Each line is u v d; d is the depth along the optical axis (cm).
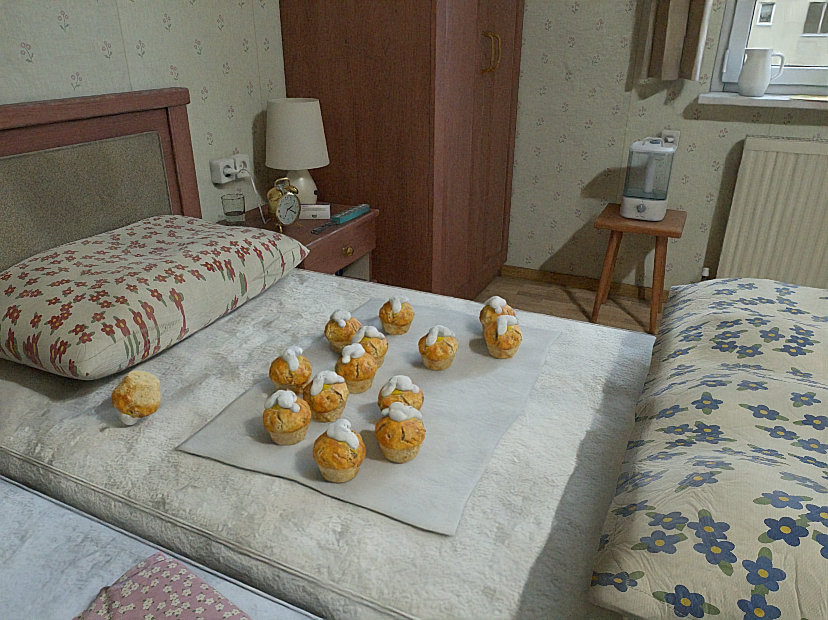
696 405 80.2
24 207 137.9
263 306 148.5
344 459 87.1
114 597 69.9
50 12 141.2
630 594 58.4
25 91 139.4
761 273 249.6
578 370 120.7
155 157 168.0
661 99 252.7
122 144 157.9
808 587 53.8
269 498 87.7
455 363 122.1
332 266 196.7
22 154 135.7
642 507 65.7
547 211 290.6
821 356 89.1
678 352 98.5
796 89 239.8
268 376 118.4
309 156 199.1
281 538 81.2
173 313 120.1
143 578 71.5
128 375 101.4
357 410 107.0
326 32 205.8
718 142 249.6
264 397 110.6
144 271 121.6
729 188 254.0
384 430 92.0
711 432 76.4
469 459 94.7
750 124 242.5
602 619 69.9
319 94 215.5
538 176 286.4
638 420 86.0
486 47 230.5
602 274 253.2
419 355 125.1
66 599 72.2
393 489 88.6
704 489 63.0
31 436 101.1
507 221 296.5
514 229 301.1
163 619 66.6
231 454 95.8
